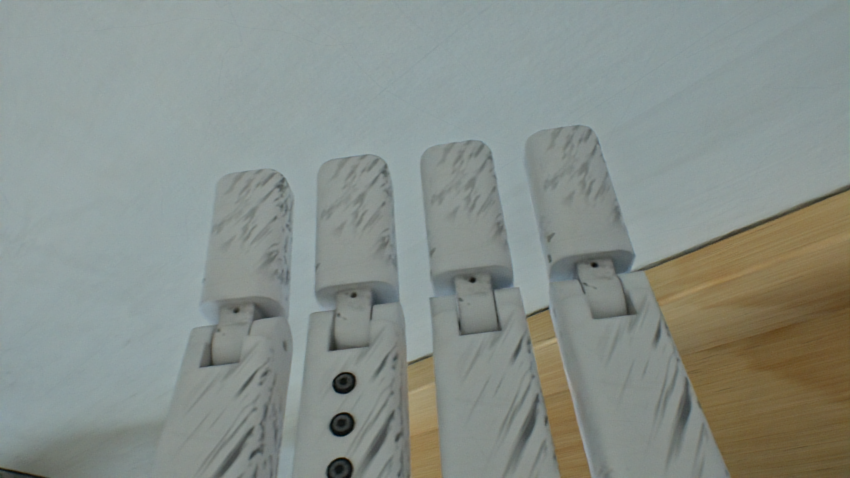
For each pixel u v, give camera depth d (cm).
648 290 9.5
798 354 24.9
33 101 20.7
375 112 20.1
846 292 23.3
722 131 19.9
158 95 20.1
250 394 9.0
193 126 21.2
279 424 9.6
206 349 9.8
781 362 25.2
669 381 8.3
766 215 23.1
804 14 16.5
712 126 19.8
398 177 22.6
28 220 26.3
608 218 10.3
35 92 20.4
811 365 24.4
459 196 10.9
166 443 8.6
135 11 17.6
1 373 40.4
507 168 21.9
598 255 10.1
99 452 53.9
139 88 20.0
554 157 11.1
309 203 24.2
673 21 16.8
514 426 8.1
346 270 10.3
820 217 21.6
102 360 37.8
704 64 17.9
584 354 8.8
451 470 7.8
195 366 9.5
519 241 25.4
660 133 20.1
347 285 10.2
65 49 18.9
